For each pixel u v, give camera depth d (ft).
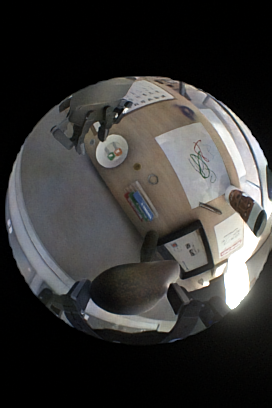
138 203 1.005
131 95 0.588
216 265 1.682
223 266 1.602
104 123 0.408
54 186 0.565
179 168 0.909
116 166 0.954
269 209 0.591
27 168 0.309
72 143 0.352
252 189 2.650
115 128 0.855
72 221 0.626
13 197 0.168
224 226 1.001
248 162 2.224
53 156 0.584
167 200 1.065
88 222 0.750
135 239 1.173
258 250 3.280
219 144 0.673
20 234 0.199
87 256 0.606
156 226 1.210
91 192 0.906
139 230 1.282
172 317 0.865
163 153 0.888
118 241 0.939
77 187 0.776
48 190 0.508
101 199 0.990
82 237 0.646
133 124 0.808
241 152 2.220
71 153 0.809
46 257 0.311
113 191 1.155
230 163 0.715
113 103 0.268
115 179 1.095
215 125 1.615
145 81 0.364
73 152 0.839
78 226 0.655
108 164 0.983
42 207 0.435
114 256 0.811
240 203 0.570
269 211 0.600
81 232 0.657
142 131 0.830
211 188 0.897
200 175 0.881
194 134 0.719
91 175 0.991
